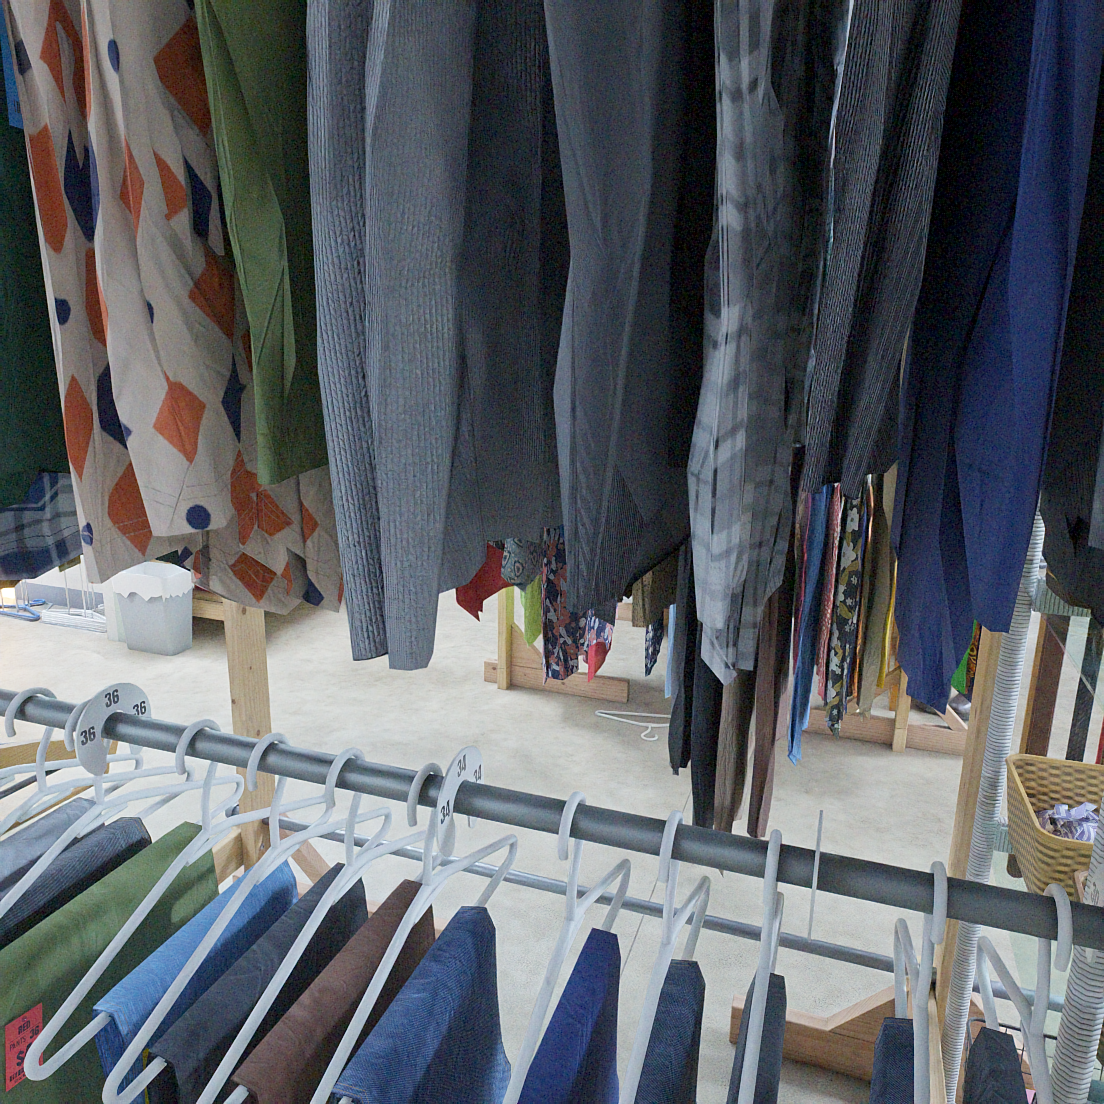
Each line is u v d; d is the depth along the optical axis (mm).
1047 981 575
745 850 617
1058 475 371
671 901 657
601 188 333
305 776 735
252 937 856
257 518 507
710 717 1394
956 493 369
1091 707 1333
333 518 538
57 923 809
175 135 393
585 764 2836
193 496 430
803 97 443
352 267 361
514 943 1997
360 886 904
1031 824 1115
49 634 3957
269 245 378
